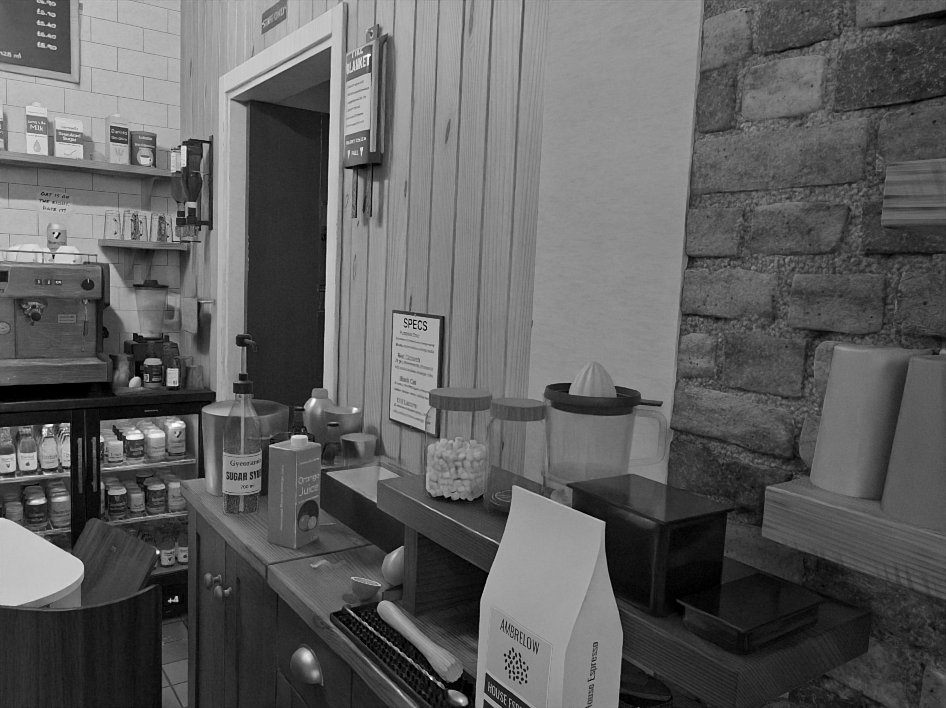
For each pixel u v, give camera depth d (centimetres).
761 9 85.4
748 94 87.0
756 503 87.7
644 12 99.3
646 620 71.9
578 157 110.2
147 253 324.1
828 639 71.5
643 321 100.8
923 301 72.0
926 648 72.6
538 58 132.2
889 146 74.2
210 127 291.9
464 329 153.2
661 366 98.5
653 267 99.2
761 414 86.8
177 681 253.9
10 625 158.3
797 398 83.6
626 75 102.2
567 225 112.5
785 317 84.3
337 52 194.7
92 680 161.9
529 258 135.6
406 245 171.5
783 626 68.2
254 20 249.2
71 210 308.5
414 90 166.9
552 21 114.1
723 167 90.2
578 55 109.7
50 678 159.3
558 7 112.9
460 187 153.0
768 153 85.1
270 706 137.3
